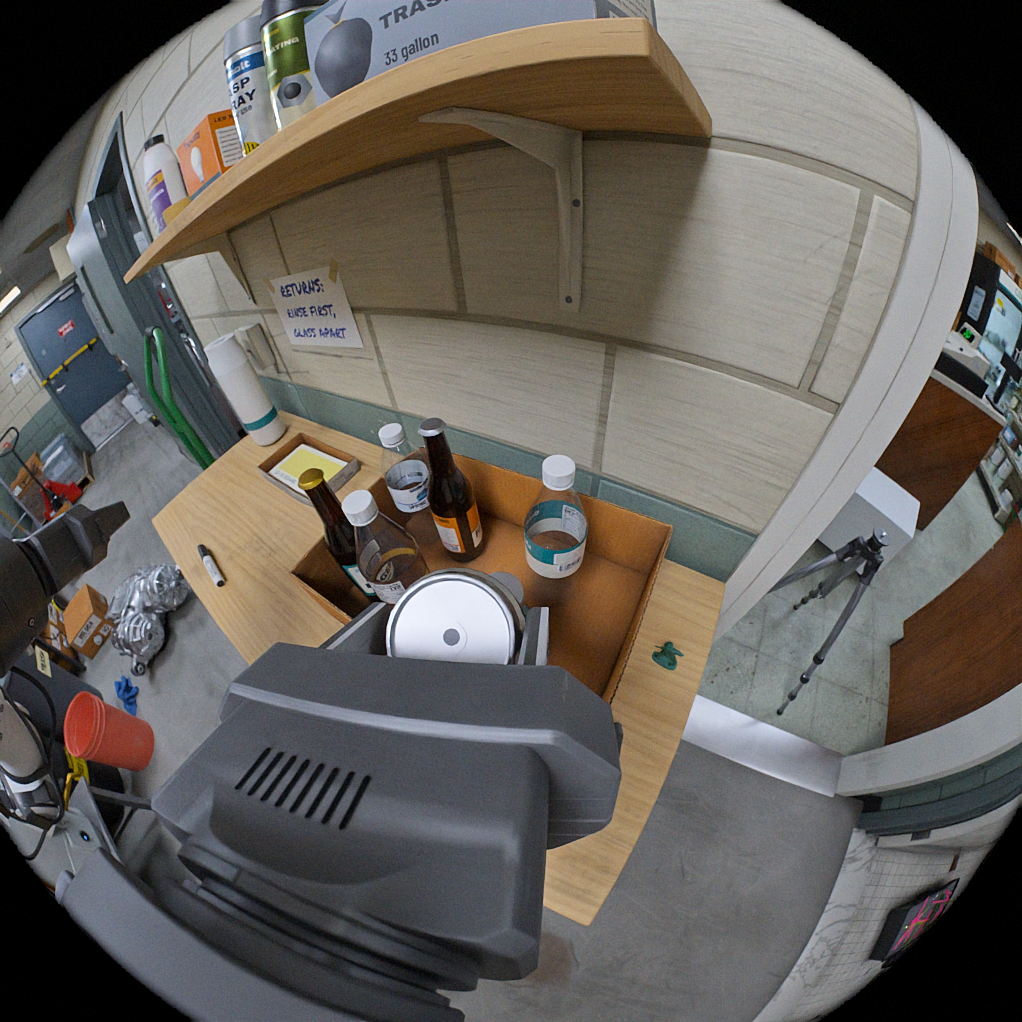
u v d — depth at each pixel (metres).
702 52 0.107
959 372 0.862
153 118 0.270
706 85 0.130
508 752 0.065
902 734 0.784
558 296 0.342
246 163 0.140
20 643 0.109
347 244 0.413
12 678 0.590
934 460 1.183
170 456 2.569
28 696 0.660
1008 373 0.634
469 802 0.054
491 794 0.056
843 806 0.772
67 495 2.278
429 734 0.070
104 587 1.658
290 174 0.193
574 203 0.255
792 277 0.210
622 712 0.389
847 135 0.098
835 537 1.378
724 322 0.272
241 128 0.177
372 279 0.444
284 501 0.670
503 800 0.055
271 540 0.605
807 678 0.925
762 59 0.086
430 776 0.060
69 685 0.956
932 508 1.321
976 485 1.605
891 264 0.147
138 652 1.212
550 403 0.456
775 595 1.363
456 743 0.068
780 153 0.145
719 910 0.668
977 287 1.334
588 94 0.101
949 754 0.413
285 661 0.091
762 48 0.077
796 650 1.195
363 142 0.159
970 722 0.389
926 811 0.437
